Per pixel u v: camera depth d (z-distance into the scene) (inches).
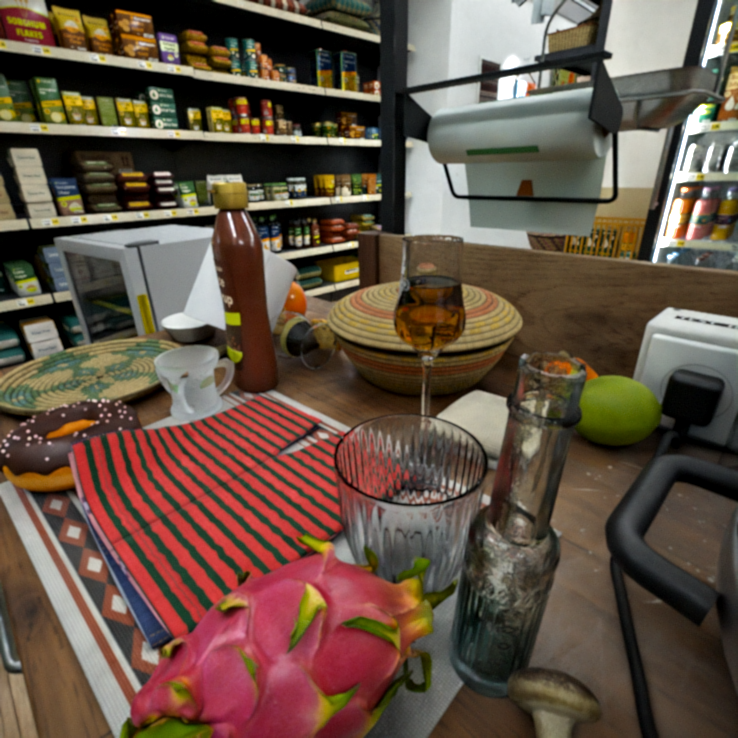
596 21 109.34
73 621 9.63
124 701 8.15
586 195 26.90
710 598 7.48
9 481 14.11
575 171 26.62
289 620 6.54
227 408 18.22
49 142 99.49
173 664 6.23
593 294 20.70
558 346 22.70
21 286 87.89
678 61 89.66
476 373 18.30
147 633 9.22
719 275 17.15
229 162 129.04
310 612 6.59
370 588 7.49
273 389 19.82
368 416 17.47
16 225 82.72
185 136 100.52
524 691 7.14
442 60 139.49
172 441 15.19
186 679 5.88
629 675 8.43
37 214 85.50
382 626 6.95
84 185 90.10
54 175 101.72
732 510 12.38
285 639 6.35
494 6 145.66
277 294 22.76
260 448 15.06
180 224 124.23
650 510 9.40
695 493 13.05
